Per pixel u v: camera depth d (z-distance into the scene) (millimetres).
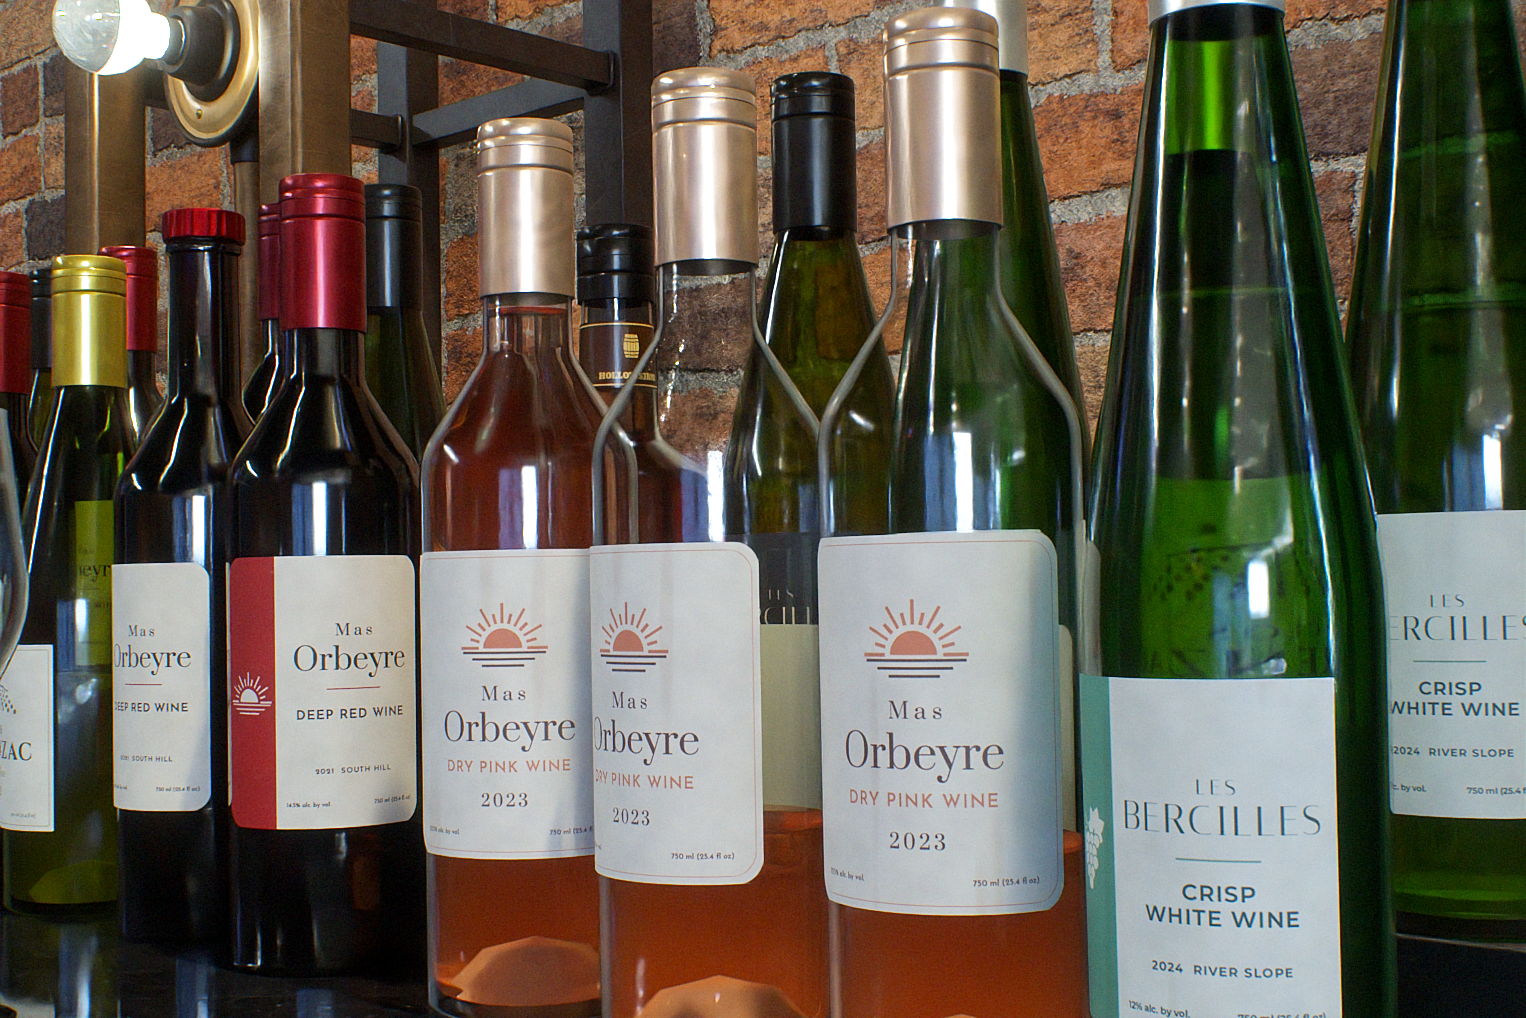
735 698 554
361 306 733
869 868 506
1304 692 429
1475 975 489
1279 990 427
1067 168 1133
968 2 661
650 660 559
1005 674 498
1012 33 662
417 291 917
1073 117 1130
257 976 697
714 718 553
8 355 925
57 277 868
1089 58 1123
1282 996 427
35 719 835
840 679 516
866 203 1240
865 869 507
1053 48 1141
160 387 1860
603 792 573
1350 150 1009
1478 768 518
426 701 632
